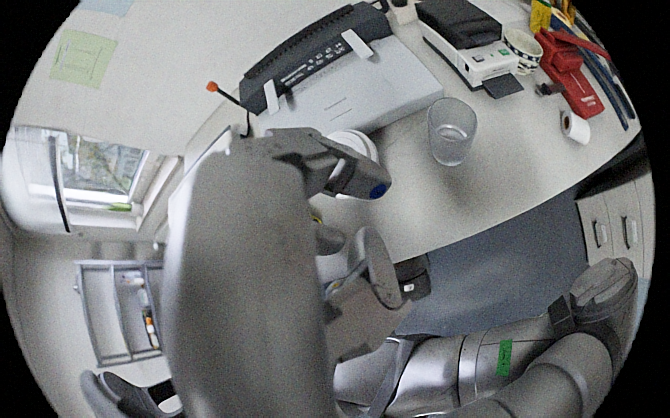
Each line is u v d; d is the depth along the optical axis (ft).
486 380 0.234
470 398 0.241
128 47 0.785
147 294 4.470
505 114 0.800
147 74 1.253
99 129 1.376
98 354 2.176
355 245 0.374
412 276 1.626
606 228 0.943
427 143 1.057
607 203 0.861
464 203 0.949
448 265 3.404
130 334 3.918
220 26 1.196
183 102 1.916
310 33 1.084
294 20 1.414
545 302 2.217
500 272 2.867
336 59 1.199
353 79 1.126
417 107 1.020
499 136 0.835
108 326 3.307
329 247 0.473
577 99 0.377
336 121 1.167
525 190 0.761
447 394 0.277
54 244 2.164
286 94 1.395
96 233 3.444
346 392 0.435
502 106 0.804
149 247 5.799
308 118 1.271
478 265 3.110
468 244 3.241
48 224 1.490
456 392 0.271
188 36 1.128
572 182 0.562
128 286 4.565
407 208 1.105
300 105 1.315
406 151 1.118
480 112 0.885
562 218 2.152
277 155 0.213
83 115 0.989
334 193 0.365
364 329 0.219
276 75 1.197
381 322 0.236
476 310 3.025
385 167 1.177
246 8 1.105
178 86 1.657
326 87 1.221
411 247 1.081
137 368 3.500
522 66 0.580
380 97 1.037
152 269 5.628
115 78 0.987
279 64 1.190
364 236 0.371
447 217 0.993
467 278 3.195
